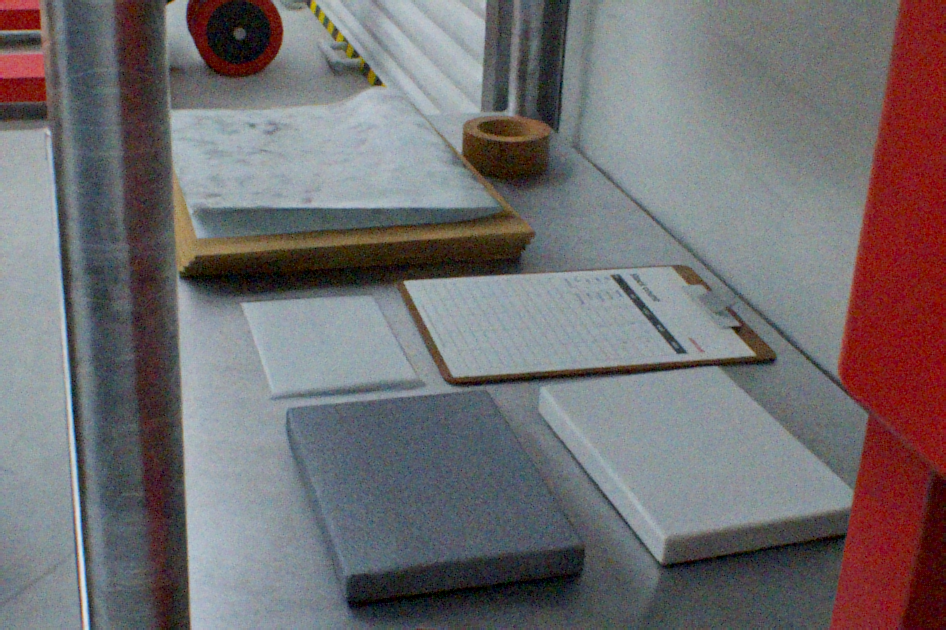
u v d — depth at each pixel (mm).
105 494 537
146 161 489
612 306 1412
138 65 474
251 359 1277
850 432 1207
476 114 2009
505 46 2057
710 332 1368
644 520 1029
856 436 1201
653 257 1548
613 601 971
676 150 1703
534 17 1939
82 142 480
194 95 2732
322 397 1218
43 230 2067
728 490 1063
